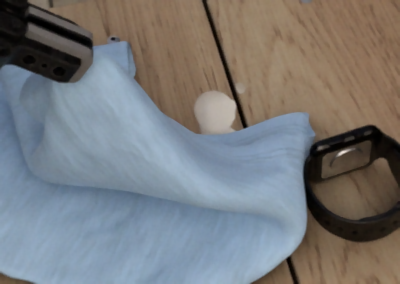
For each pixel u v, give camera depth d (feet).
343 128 2.095
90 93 1.703
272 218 1.848
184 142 1.805
